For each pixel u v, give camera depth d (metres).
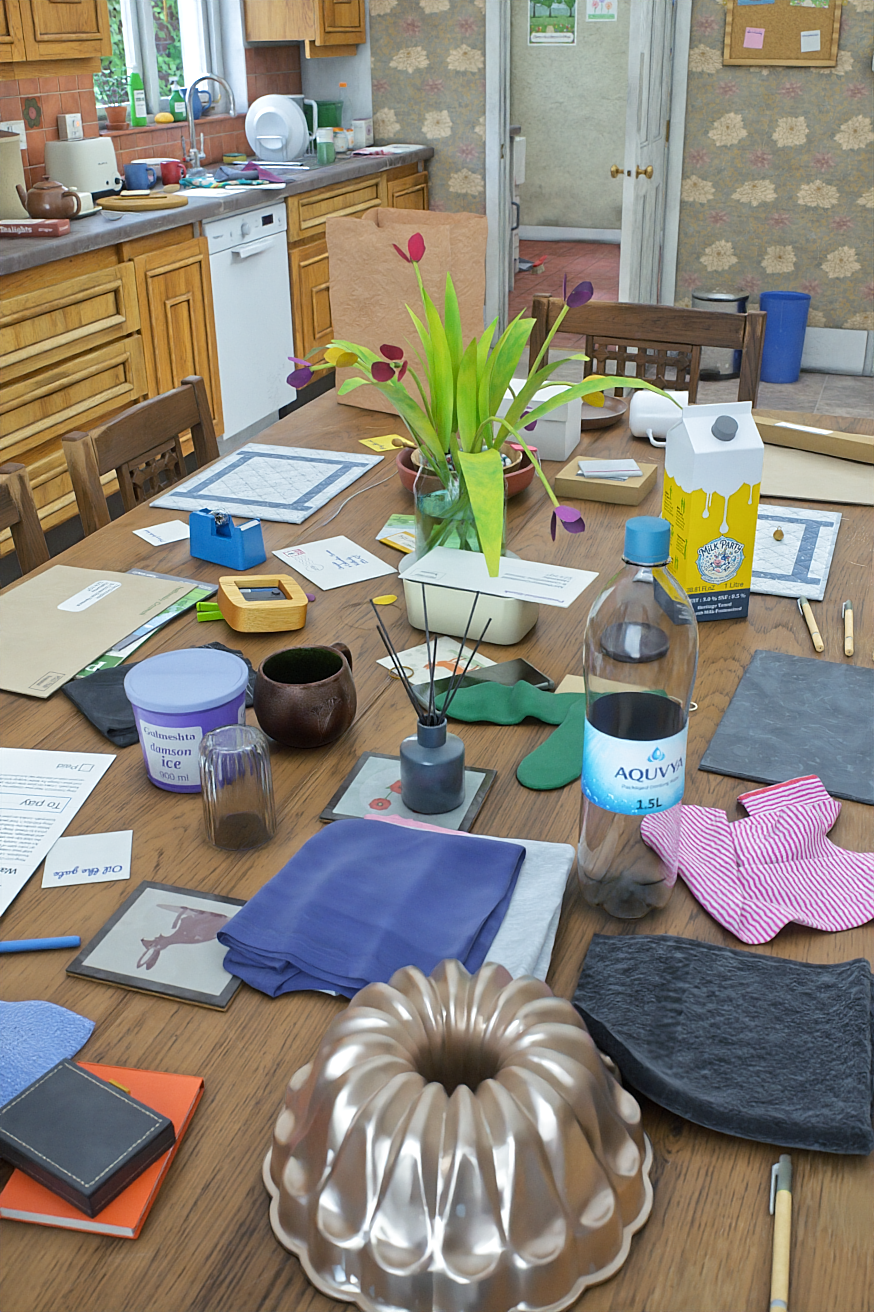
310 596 1.668
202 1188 0.823
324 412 2.459
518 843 1.114
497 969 0.847
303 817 1.212
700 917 1.070
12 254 3.236
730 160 5.445
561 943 1.043
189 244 4.058
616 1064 0.866
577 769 1.273
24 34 3.594
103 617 1.599
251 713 1.396
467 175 5.855
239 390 4.533
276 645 1.546
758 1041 0.914
